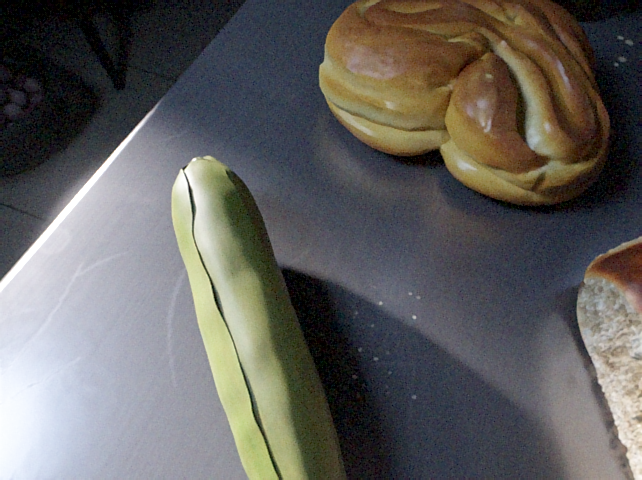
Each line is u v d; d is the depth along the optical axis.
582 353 0.193
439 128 0.229
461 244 0.220
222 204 0.179
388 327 0.196
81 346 0.186
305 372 0.153
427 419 0.177
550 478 0.168
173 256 0.209
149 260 0.208
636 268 0.170
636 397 0.163
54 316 0.192
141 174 0.233
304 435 0.142
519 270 0.213
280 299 0.165
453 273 0.211
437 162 0.246
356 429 0.174
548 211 0.232
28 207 1.232
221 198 0.181
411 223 0.225
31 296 0.196
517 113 0.220
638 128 0.267
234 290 0.162
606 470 0.170
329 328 0.194
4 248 1.164
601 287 0.181
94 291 0.198
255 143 0.248
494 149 0.206
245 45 0.291
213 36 1.651
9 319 0.190
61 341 0.186
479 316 0.200
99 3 1.724
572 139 0.205
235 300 0.161
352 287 0.205
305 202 0.229
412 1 0.238
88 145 1.356
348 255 0.214
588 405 0.182
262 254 0.173
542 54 0.229
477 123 0.207
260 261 0.170
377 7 0.237
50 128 1.264
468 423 0.177
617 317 0.172
